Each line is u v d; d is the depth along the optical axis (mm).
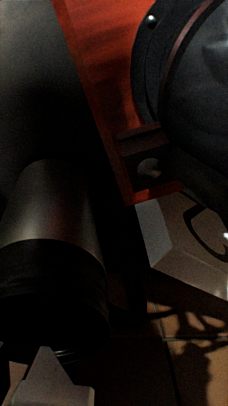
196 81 90
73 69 265
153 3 131
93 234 233
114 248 395
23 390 89
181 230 254
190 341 350
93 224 249
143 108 160
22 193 249
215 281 253
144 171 99
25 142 301
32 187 251
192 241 252
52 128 296
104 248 393
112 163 188
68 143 307
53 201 233
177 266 237
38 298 178
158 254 233
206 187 82
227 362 333
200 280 250
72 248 197
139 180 103
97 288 190
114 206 357
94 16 134
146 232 259
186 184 90
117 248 396
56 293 166
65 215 223
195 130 98
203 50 86
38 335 197
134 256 407
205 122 94
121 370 304
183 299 398
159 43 138
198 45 87
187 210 299
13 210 232
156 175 101
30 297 177
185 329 360
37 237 195
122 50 145
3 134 293
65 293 168
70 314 190
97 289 189
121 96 158
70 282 176
